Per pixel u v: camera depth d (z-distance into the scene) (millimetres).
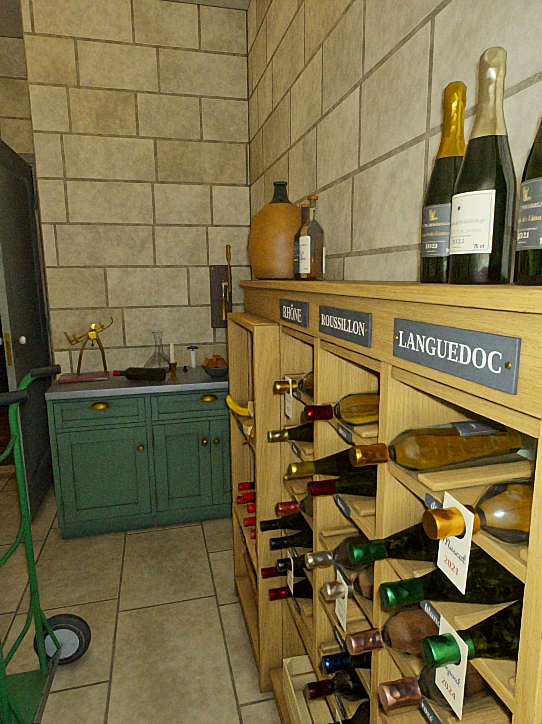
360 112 1417
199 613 2036
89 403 2480
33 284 3152
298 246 1564
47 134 2671
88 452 2529
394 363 747
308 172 1899
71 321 2869
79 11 2608
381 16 1262
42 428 3182
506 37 836
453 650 550
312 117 1819
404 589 652
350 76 1470
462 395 598
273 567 1511
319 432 1145
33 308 3118
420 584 659
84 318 2884
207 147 2888
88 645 1777
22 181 3036
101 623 1984
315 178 1824
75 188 2752
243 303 3106
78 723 1539
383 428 804
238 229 3016
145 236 2889
